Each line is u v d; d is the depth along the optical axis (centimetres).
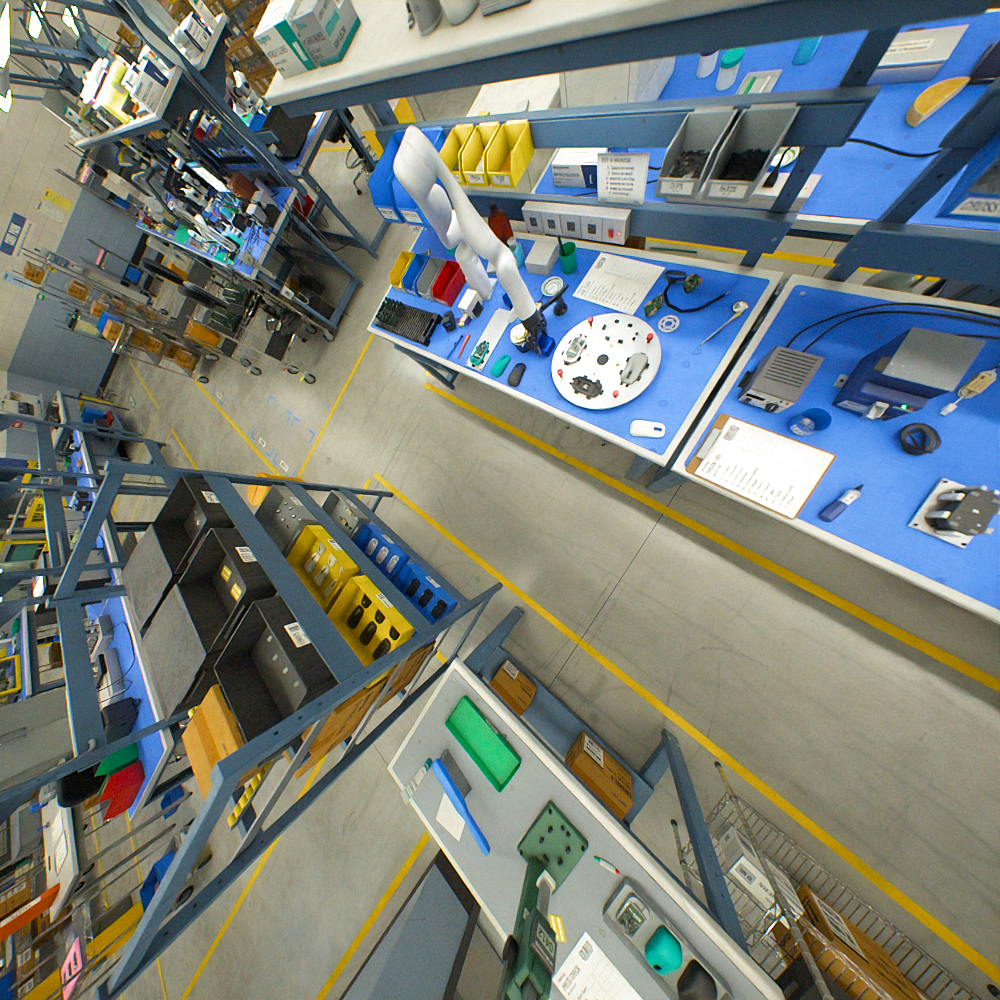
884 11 29.3
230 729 72.0
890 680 115.9
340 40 67.1
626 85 94.2
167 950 269.9
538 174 133.4
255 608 83.8
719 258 168.0
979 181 44.5
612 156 76.9
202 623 91.2
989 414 61.5
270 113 195.3
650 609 154.7
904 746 111.5
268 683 85.6
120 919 269.3
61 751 267.9
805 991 74.0
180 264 576.9
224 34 168.7
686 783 112.3
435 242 143.1
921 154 73.9
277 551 106.0
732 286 86.3
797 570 133.1
